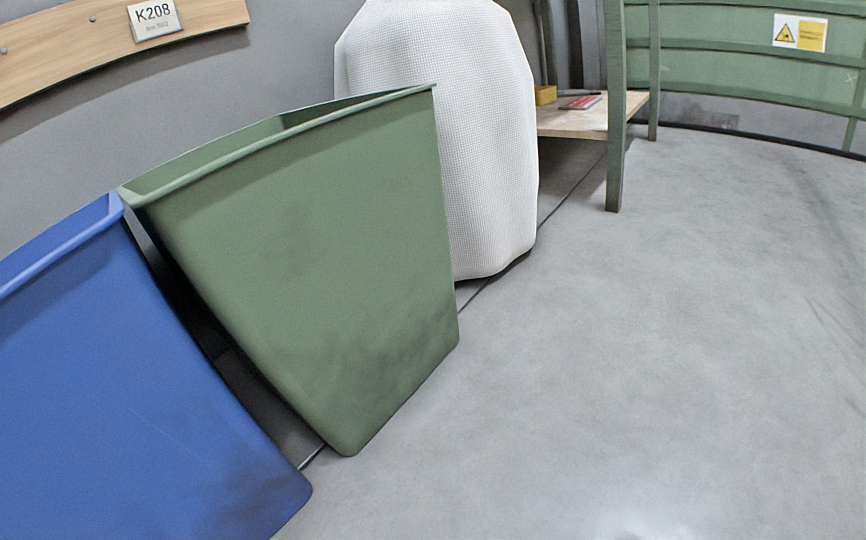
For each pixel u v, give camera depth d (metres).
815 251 0.569
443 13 0.443
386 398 0.470
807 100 0.973
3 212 0.306
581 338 0.552
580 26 1.481
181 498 0.247
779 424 0.330
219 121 0.563
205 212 0.219
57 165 0.361
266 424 0.517
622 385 0.460
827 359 0.369
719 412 0.378
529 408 0.467
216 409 0.266
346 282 0.353
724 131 1.328
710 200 0.842
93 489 0.178
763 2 0.879
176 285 0.579
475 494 0.380
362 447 0.458
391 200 0.371
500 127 0.548
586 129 0.816
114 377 0.189
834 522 0.207
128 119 0.433
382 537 0.350
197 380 0.247
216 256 0.235
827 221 0.644
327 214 0.309
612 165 0.801
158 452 0.225
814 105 0.960
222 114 0.563
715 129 1.354
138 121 0.448
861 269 0.480
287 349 0.313
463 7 0.449
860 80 0.760
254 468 0.314
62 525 0.154
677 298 0.573
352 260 0.351
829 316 0.427
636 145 1.321
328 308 0.342
